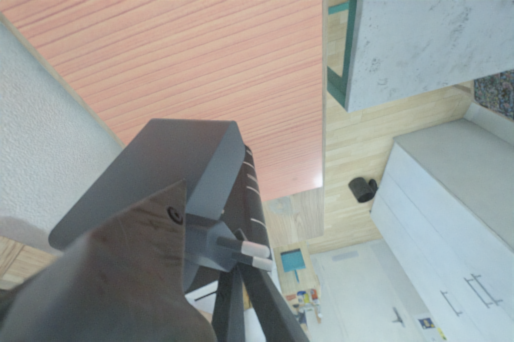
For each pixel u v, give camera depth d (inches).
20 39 8.66
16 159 8.02
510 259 38.90
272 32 9.67
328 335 102.79
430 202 55.60
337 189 82.07
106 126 11.98
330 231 109.46
